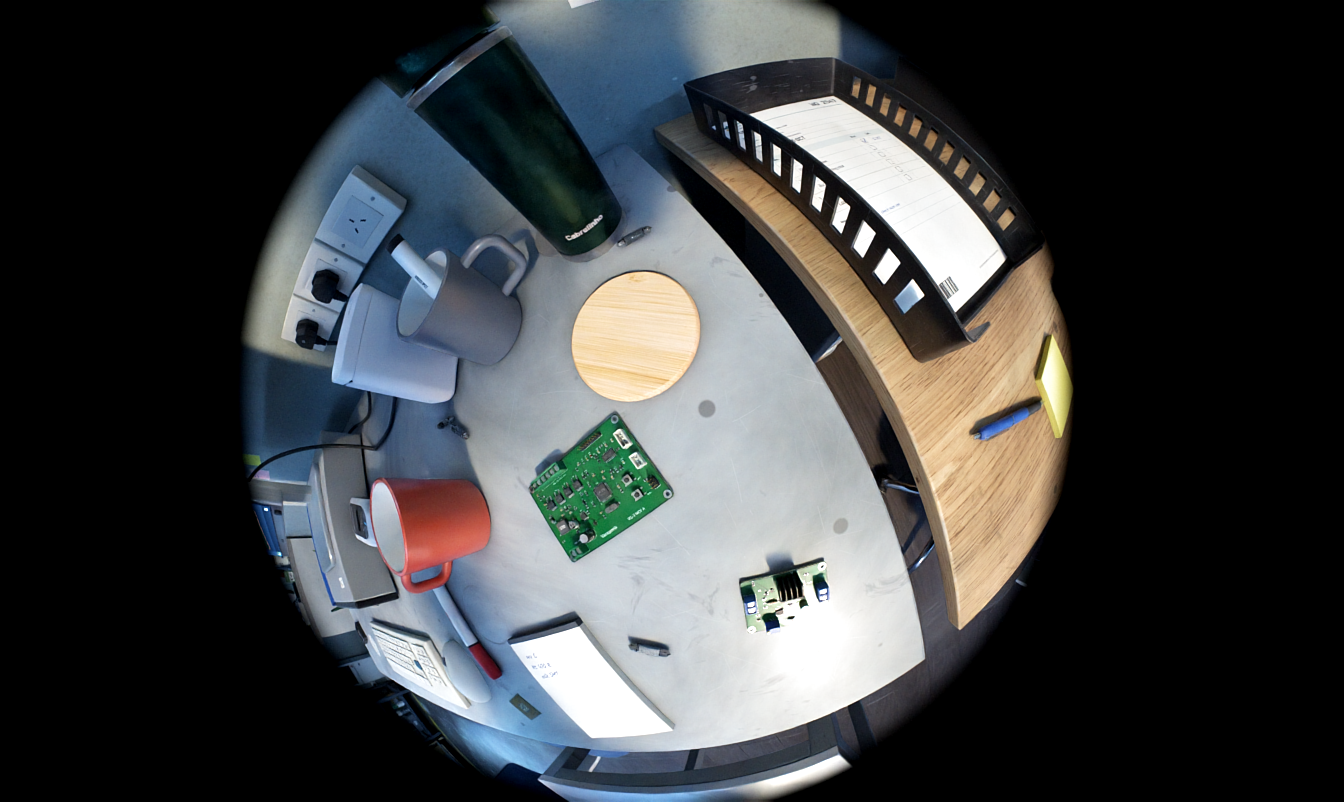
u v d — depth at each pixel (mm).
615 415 205
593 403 215
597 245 225
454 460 250
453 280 166
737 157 221
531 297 252
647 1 103
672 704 151
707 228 215
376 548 268
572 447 213
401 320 178
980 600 88
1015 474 102
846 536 150
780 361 183
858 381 801
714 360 195
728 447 183
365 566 231
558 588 197
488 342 219
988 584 89
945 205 148
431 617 235
